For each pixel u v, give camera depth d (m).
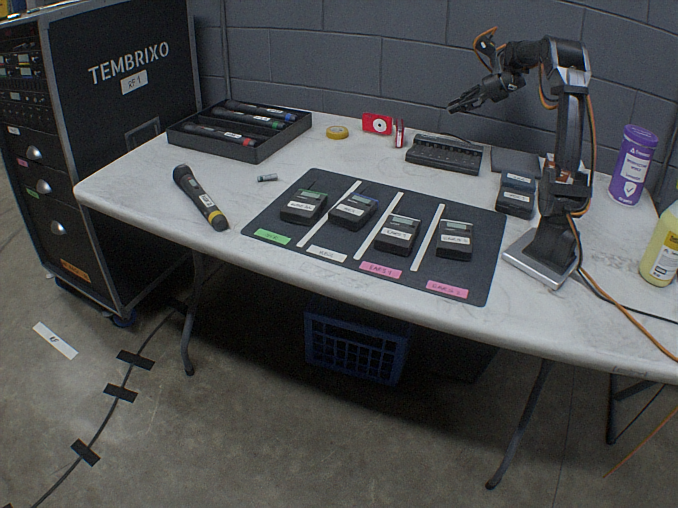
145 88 1.331
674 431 0.964
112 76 1.192
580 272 0.706
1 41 1.091
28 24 0.976
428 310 0.699
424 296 0.726
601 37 0.952
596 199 0.978
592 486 0.904
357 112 1.457
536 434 1.130
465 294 0.719
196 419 1.262
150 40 1.287
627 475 0.892
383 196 1.002
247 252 0.842
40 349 1.455
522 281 0.741
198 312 1.689
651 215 0.902
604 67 0.989
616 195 0.957
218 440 1.197
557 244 0.727
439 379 1.382
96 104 1.166
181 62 1.449
